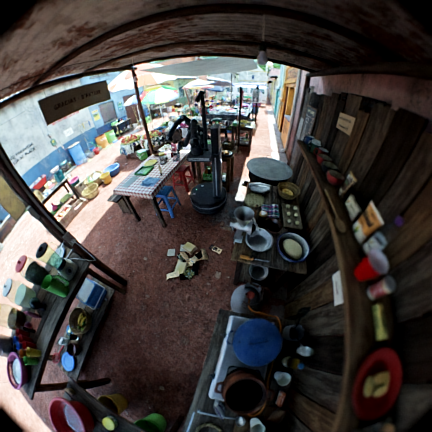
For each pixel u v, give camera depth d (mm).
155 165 2199
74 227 2363
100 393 733
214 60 1707
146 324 1383
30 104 1937
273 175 1862
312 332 776
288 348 772
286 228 1320
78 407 314
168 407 778
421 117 180
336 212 598
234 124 3478
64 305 758
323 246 993
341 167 837
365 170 581
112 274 1450
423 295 180
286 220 1360
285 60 1251
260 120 7070
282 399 501
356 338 262
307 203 1481
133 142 3861
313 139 1081
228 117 4836
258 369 652
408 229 300
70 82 2966
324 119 1077
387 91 423
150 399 817
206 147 1845
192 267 1836
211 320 1443
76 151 4286
